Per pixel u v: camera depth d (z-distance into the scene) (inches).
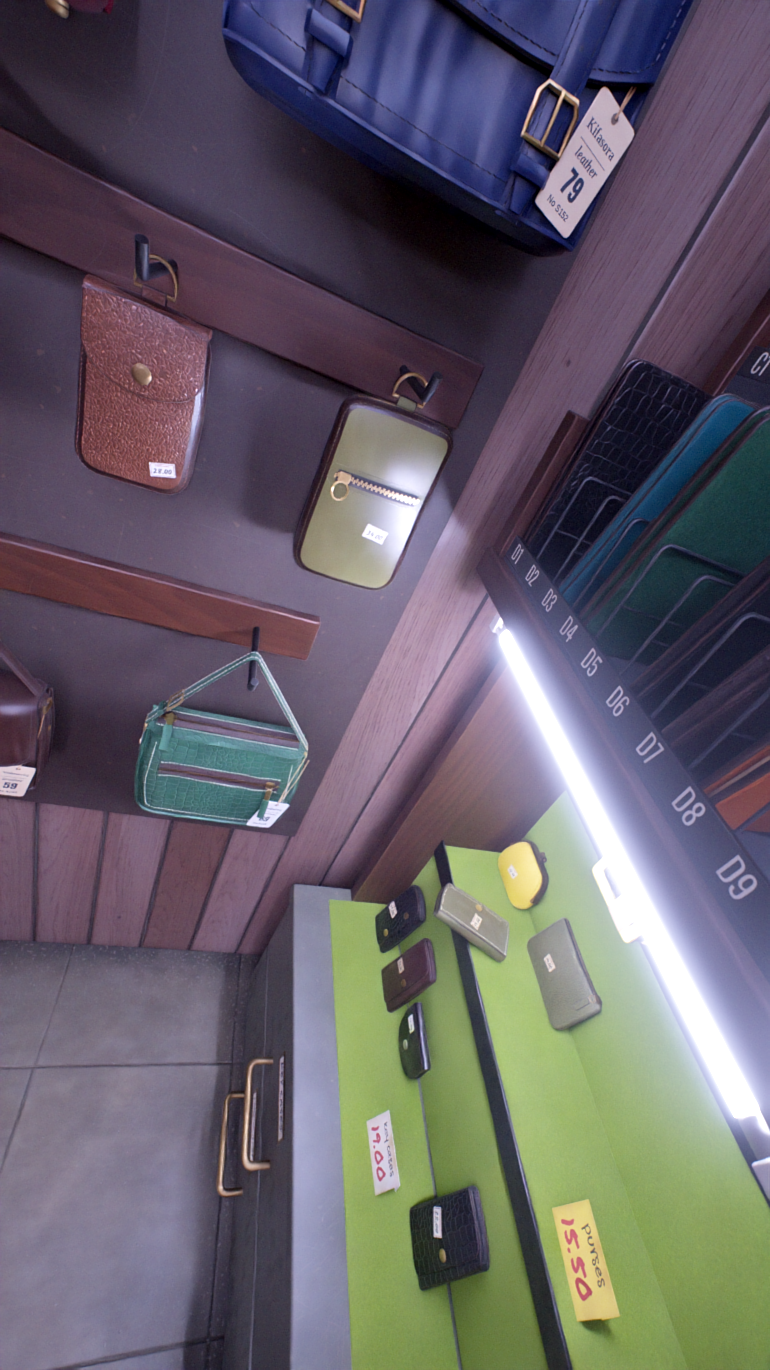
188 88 14.99
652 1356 19.47
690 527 14.05
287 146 15.88
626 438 18.23
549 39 12.03
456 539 24.71
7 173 15.10
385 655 28.43
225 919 43.31
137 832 35.11
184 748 25.12
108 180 15.89
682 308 19.91
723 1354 18.63
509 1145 22.48
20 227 15.79
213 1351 30.94
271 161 16.03
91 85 14.77
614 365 20.85
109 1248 32.20
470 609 27.24
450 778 29.77
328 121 12.67
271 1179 28.00
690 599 15.77
